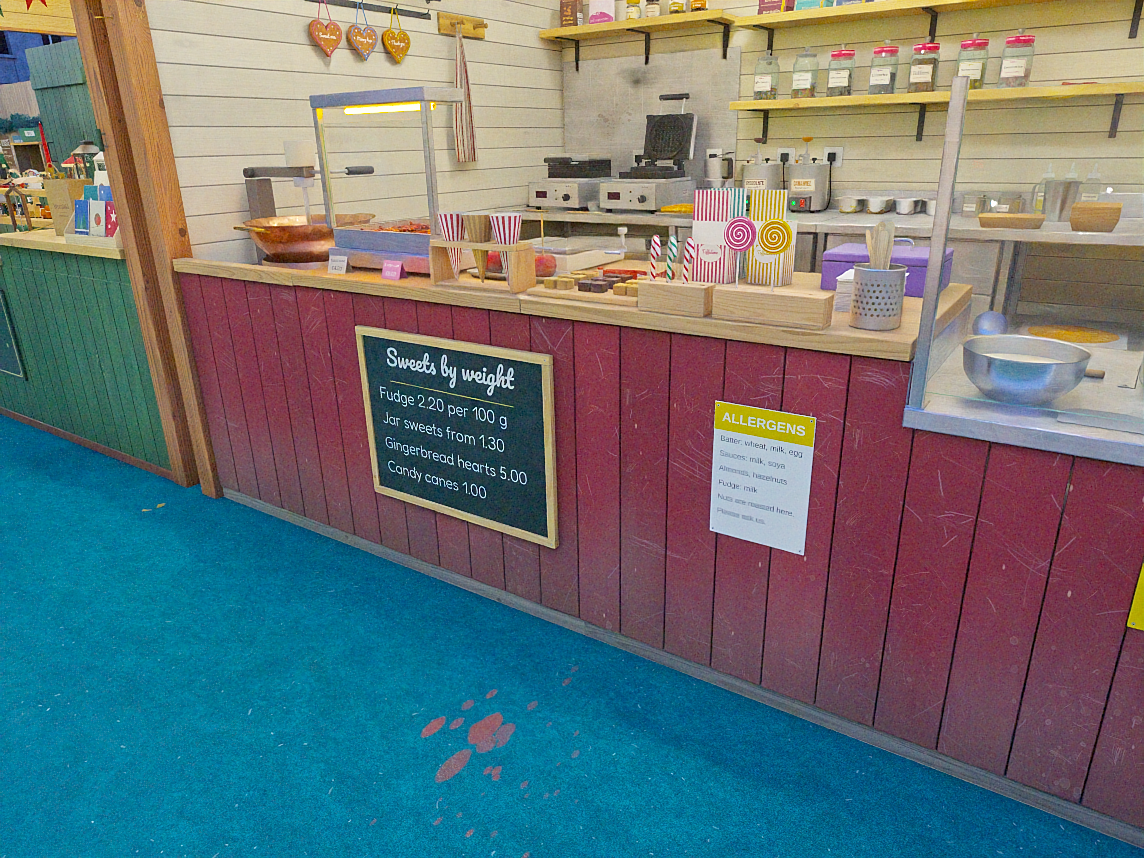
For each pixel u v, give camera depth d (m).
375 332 2.110
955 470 1.378
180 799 1.551
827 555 1.569
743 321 1.518
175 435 2.909
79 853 1.437
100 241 2.791
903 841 1.424
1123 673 1.323
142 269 2.699
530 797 1.538
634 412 1.730
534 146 4.091
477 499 2.088
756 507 1.624
